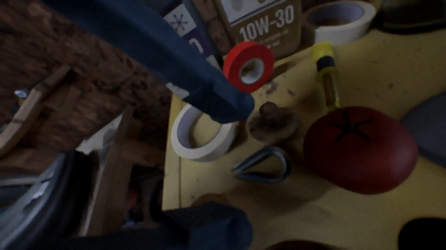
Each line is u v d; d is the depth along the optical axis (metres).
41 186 0.321
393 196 0.073
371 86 0.115
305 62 0.169
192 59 0.058
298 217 0.095
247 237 0.051
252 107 0.082
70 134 0.560
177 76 0.063
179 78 0.064
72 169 0.279
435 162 0.070
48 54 0.273
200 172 0.157
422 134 0.076
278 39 0.160
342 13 0.173
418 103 0.089
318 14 0.189
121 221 0.348
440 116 0.076
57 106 0.307
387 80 0.110
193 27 0.131
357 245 0.070
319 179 0.102
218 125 0.182
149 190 0.914
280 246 0.087
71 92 0.354
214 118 0.097
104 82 0.389
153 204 0.797
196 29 0.134
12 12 0.211
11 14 0.213
